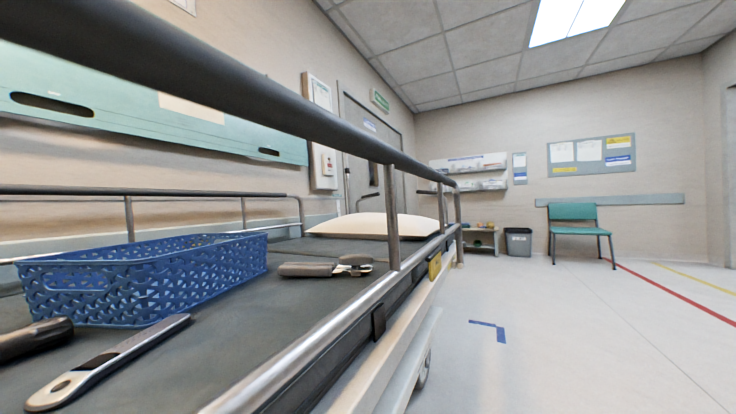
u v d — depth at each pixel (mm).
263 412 179
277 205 1164
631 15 1716
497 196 3037
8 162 516
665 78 2318
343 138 172
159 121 727
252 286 417
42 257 321
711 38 2009
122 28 67
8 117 519
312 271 446
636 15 1718
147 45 72
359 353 326
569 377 887
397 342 349
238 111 108
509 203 2980
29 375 205
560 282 1875
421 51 2037
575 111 2640
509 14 1665
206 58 85
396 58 2121
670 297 1532
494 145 3020
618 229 2534
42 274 288
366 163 2091
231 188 961
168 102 751
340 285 405
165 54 76
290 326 272
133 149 700
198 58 83
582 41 1985
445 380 895
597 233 2184
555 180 2756
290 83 1285
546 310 1419
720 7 1673
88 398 177
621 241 2528
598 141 2560
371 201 2144
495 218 3061
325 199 1503
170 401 171
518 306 1486
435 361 1004
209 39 912
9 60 502
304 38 1404
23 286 296
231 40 992
